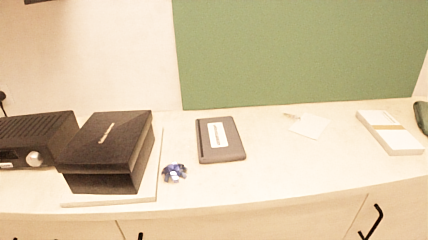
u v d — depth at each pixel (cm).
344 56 75.6
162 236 52.9
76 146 45.8
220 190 50.0
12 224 47.2
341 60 76.3
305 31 70.0
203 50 70.4
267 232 56.3
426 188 56.2
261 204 48.0
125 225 49.5
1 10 57.3
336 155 58.7
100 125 52.8
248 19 66.7
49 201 46.6
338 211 55.2
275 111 79.6
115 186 45.3
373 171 52.9
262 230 55.5
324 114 77.2
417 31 72.4
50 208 45.0
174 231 52.2
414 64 79.5
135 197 46.2
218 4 63.7
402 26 71.1
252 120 74.8
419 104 75.4
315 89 81.4
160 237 53.1
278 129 70.0
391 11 68.1
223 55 71.8
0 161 52.4
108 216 45.7
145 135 53.2
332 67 77.4
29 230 48.7
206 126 68.1
